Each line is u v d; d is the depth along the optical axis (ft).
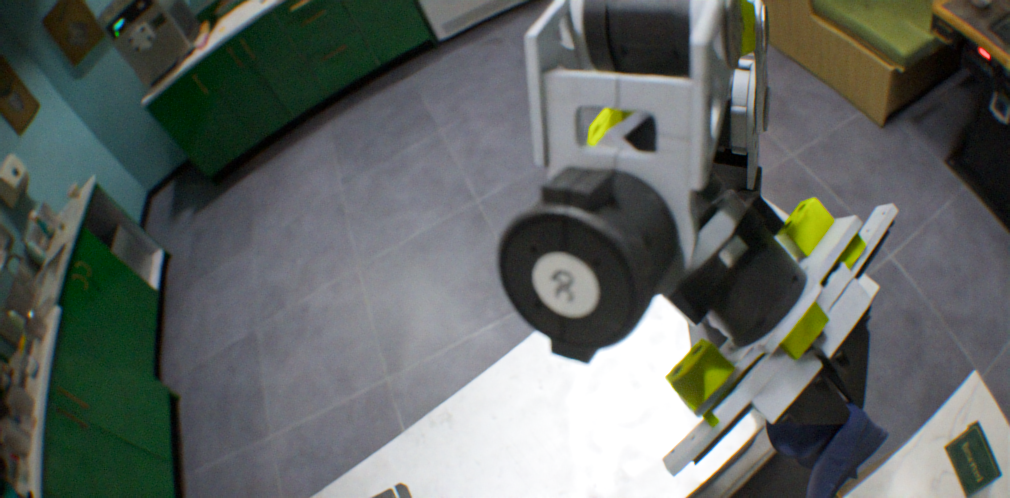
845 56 5.756
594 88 0.670
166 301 8.904
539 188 7.192
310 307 7.347
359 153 9.167
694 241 0.694
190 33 8.784
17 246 6.199
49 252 6.773
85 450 4.463
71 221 6.942
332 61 9.773
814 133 6.171
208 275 8.795
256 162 10.515
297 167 9.697
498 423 2.391
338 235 8.044
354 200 8.412
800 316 0.752
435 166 8.199
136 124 10.462
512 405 2.424
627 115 0.870
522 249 0.649
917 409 3.800
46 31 7.382
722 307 0.809
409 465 2.397
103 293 6.916
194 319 8.220
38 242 6.838
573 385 2.384
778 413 0.786
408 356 6.301
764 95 1.288
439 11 9.879
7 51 6.494
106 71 9.093
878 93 5.471
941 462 1.552
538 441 2.277
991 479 1.234
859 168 5.613
